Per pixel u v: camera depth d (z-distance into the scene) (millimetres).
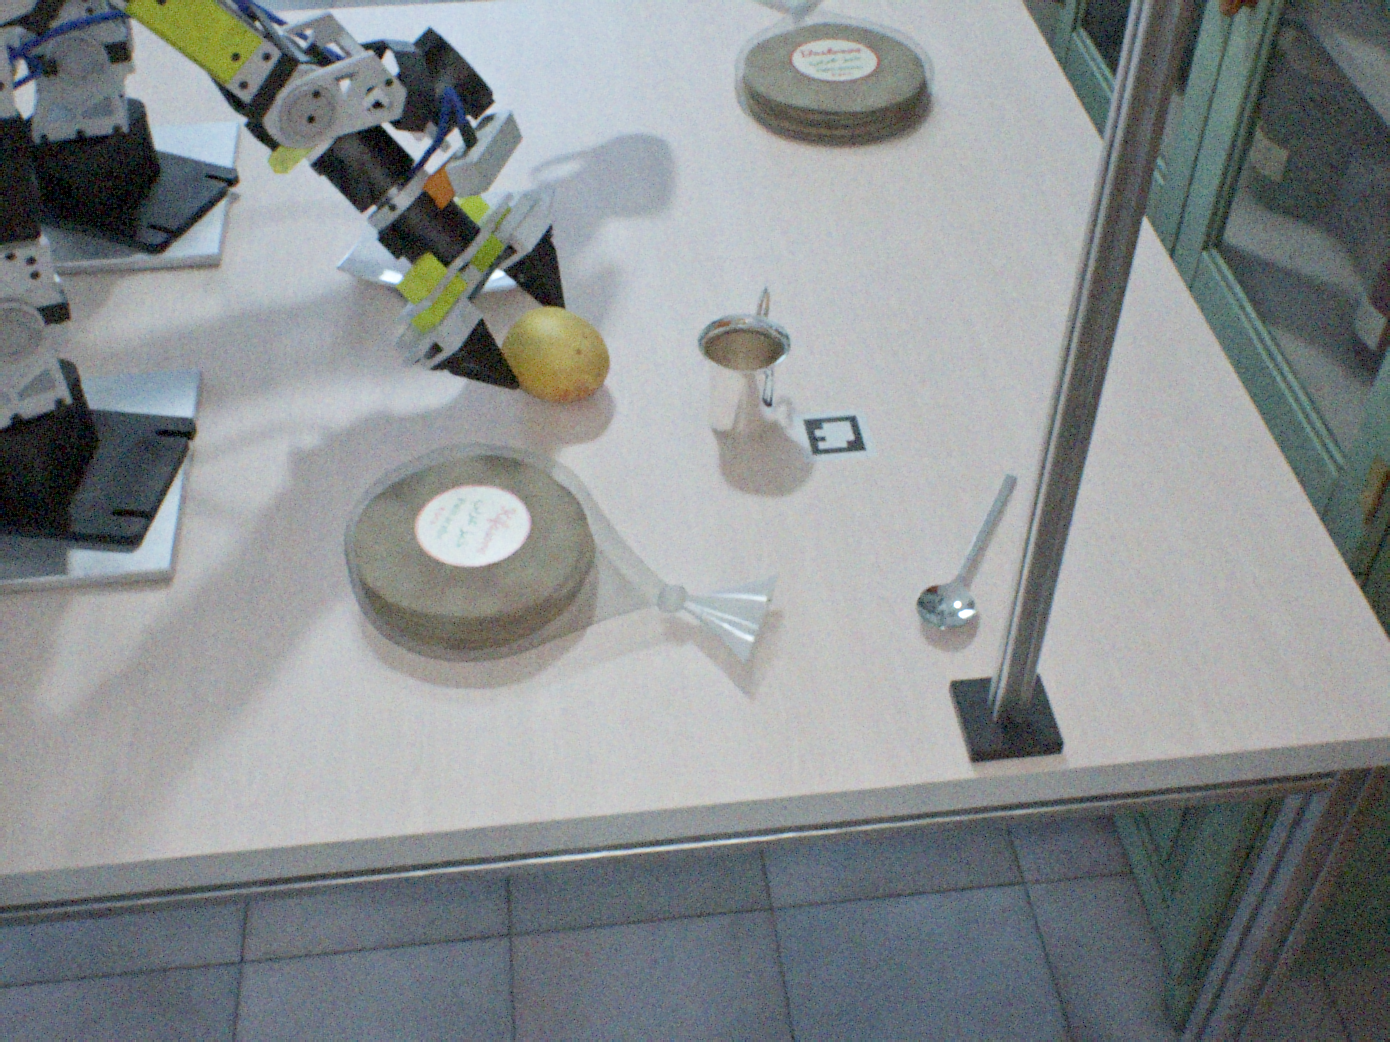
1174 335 1323
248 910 1956
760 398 1199
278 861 971
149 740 1017
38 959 1907
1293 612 1102
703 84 1612
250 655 1068
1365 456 1260
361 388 1268
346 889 1018
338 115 1100
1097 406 835
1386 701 1046
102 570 1107
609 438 1227
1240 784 1069
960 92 1604
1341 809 1115
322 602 1103
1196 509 1175
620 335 1318
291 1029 1845
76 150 1359
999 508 1166
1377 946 1756
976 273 1384
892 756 1012
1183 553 1142
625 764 1006
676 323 1330
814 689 1050
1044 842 2034
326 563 1130
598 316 1336
